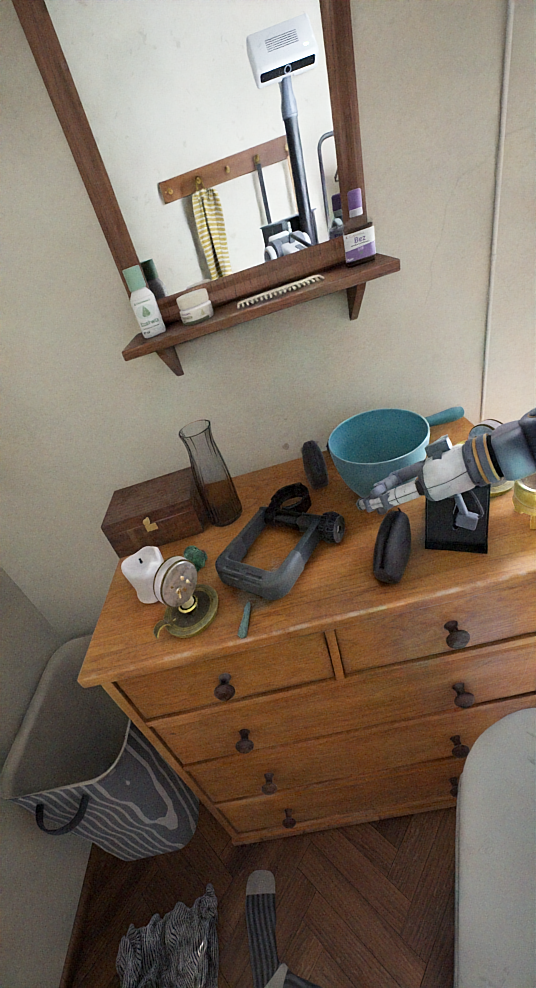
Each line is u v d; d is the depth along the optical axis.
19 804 0.882
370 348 0.838
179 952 0.942
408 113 0.637
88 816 0.953
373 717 0.766
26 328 0.777
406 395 0.900
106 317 0.775
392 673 0.692
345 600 0.587
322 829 1.064
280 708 0.727
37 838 1.022
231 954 0.970
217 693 0.633
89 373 0.831
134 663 0.607
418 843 1.030
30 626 1.163
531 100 0.637
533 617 0.624
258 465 0.978
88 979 1.006
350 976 0.891
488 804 0.213
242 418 0.907
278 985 0.905
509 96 0.633
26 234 0.694
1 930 0.876
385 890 0.980
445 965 0.865
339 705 0.734
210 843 1.156
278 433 0.933
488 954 0.175
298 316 0.794
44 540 1.065
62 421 0.885
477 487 0.551
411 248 0.741
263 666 0.653
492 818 0.208
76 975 1.019
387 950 0.905
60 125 0.620
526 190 0.702
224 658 0.634
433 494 0.497
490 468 0.462
